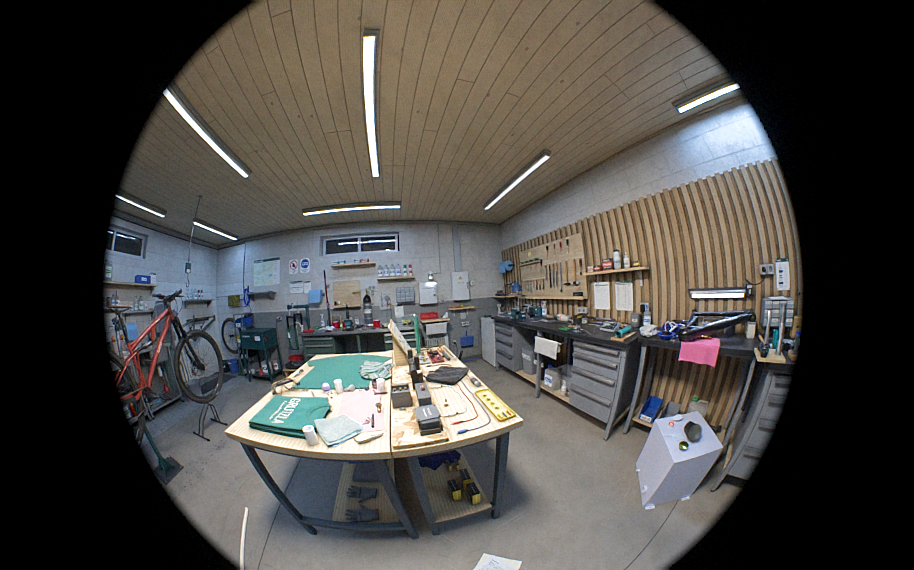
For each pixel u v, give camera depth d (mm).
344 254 3060
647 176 1029
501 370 3035
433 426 565
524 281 3095
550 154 1561
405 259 3365
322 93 652
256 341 2080
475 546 426
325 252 3074
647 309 1165
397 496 489
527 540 407
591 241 1857
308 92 592
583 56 407
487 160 1761
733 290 363
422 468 934
